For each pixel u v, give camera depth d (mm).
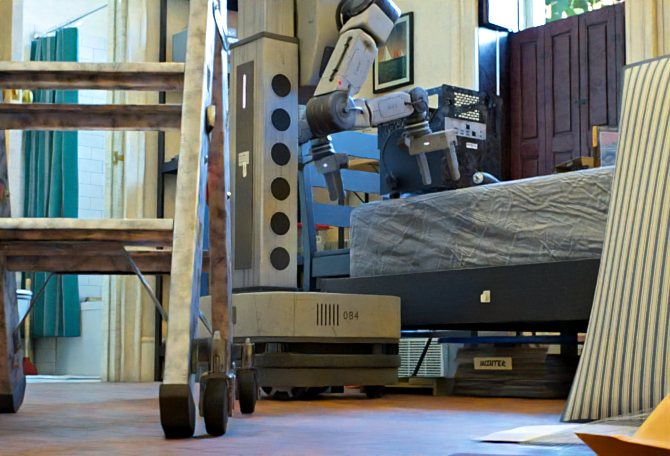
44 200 6548
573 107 5039
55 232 1595
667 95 1885
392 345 3015
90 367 6217
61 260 2084
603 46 4936
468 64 5238
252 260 2906
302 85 2988
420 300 3095
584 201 2738
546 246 2819
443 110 3174
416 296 3107
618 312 1807
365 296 2892
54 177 6420
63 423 1816
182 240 1571
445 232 3086
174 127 2025
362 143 4222
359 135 4220
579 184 2753
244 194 2947
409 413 2151
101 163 7076
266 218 2893
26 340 6476
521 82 5288
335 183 3338
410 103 2980
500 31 5316
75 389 3757
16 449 1301
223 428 1527
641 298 1775
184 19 5280
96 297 6919
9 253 2044
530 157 5212
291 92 2965
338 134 4154
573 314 2702
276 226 2910
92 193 7025
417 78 5507
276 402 2676
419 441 1430
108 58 5135
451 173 3001
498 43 5302
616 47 4881
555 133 5120
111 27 5104
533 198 2860
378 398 2945
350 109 2780
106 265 2088
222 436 1519
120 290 4987
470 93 3247
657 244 1781
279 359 2761
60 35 6510
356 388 3906
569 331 3594
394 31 5628
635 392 1746
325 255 3903
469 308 2956
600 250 2696
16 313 2148
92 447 1331
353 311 2866
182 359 1497
